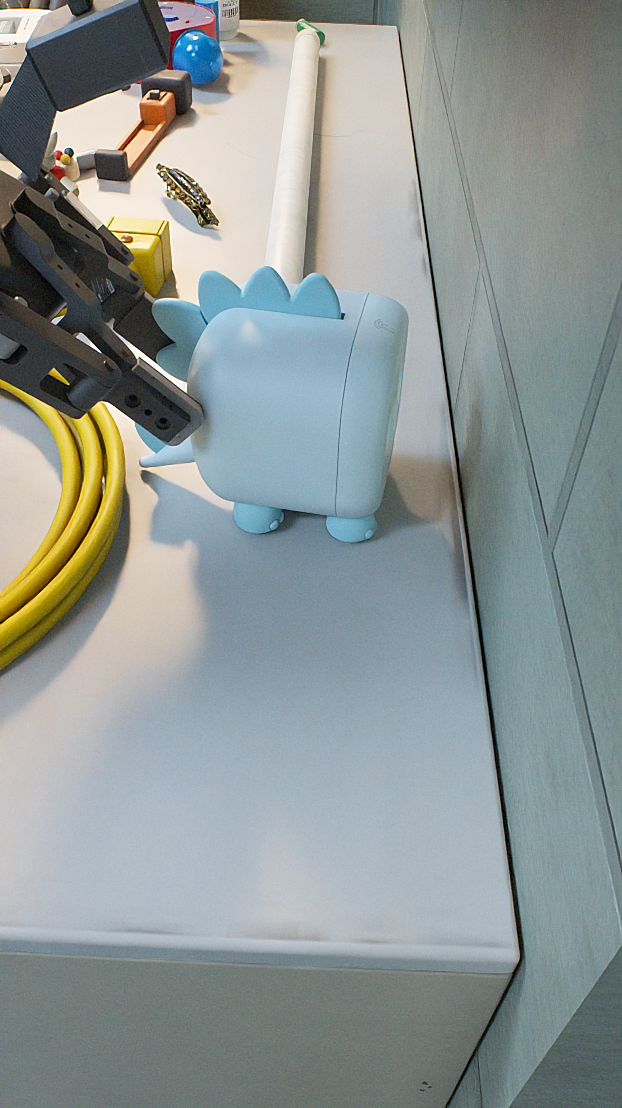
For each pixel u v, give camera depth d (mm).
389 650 391
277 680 378
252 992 327
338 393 368
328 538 439
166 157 758
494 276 410
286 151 712
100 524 416
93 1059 392
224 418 381
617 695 226
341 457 383
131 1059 390
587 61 274
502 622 364
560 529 285
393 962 303
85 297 345
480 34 474
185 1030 360
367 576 421
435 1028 348
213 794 340
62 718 362
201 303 394
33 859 320
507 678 350
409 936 304
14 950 308
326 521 435
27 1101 446
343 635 396
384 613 406
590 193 266
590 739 246
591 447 256
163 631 395
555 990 267
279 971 312
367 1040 361
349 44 991
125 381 355
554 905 273
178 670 380
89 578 408
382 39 1007
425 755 354
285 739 358
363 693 374
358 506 403
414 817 335
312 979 316
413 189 725
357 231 670
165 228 592
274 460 392
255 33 1011
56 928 303
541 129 331
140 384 361
